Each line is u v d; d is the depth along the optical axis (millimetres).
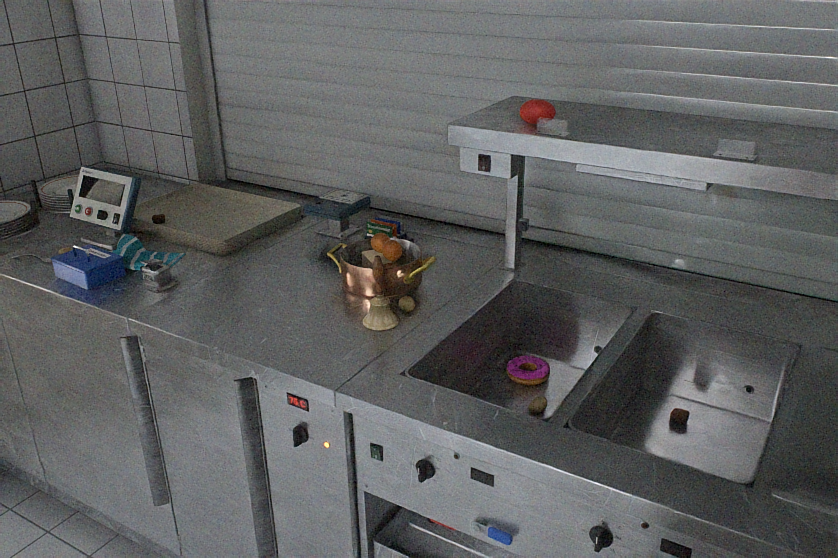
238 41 2447
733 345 1691
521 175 1893
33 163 2661
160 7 2445
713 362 1731
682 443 1645
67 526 2446
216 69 2545
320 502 1685
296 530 1773
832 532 1126
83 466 2226
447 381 1722
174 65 2507
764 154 1370
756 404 1713
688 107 1794
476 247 2121
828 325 1688
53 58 2642
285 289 1901
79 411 2117
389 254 1853
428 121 2182
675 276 1930
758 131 1514
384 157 2311
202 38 2504
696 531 1167
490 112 1700
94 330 1920
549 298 1897
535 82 1972
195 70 2538
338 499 1647
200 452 1868
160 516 2092
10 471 2681
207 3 2458
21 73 2559
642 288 1871
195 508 1978
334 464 1610
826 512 1163
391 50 2165
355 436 1542
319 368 1563
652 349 1795
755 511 1169
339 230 2215
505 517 1404
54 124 2697
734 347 1692
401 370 1551
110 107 2756
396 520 1757
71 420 2161
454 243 2150
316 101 2372
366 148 2334
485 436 1349
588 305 1847
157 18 2470
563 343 1924
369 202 2231
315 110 2384
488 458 1338
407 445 1471
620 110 1696
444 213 2267
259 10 2356
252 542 1893
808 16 1600
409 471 1495
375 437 1511
